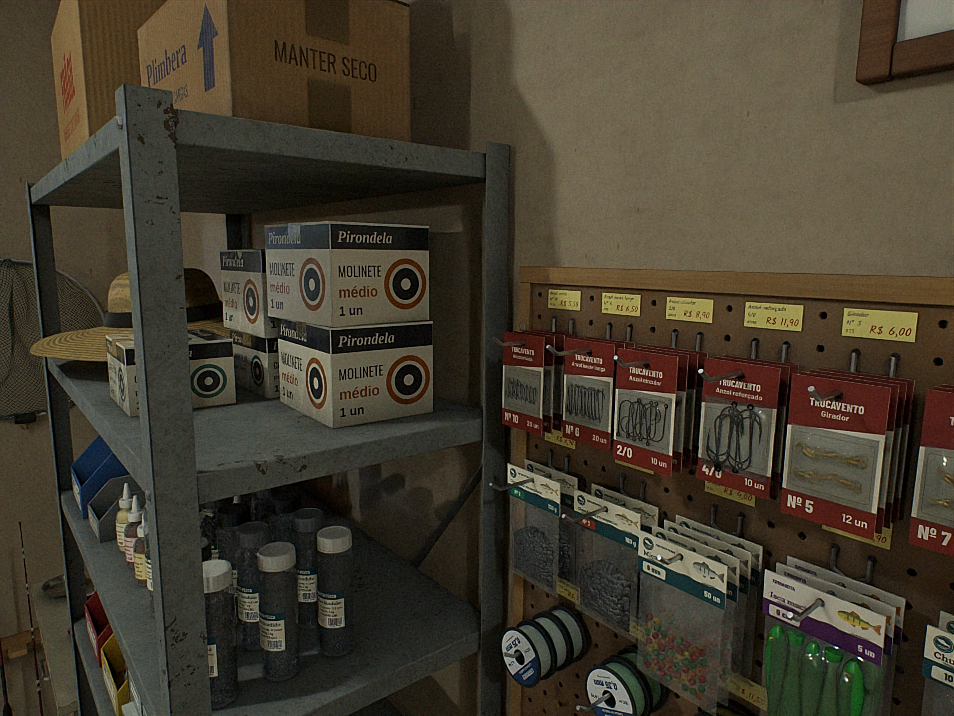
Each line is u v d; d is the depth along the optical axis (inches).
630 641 25.43
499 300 29.55
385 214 38.46
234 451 24.64
